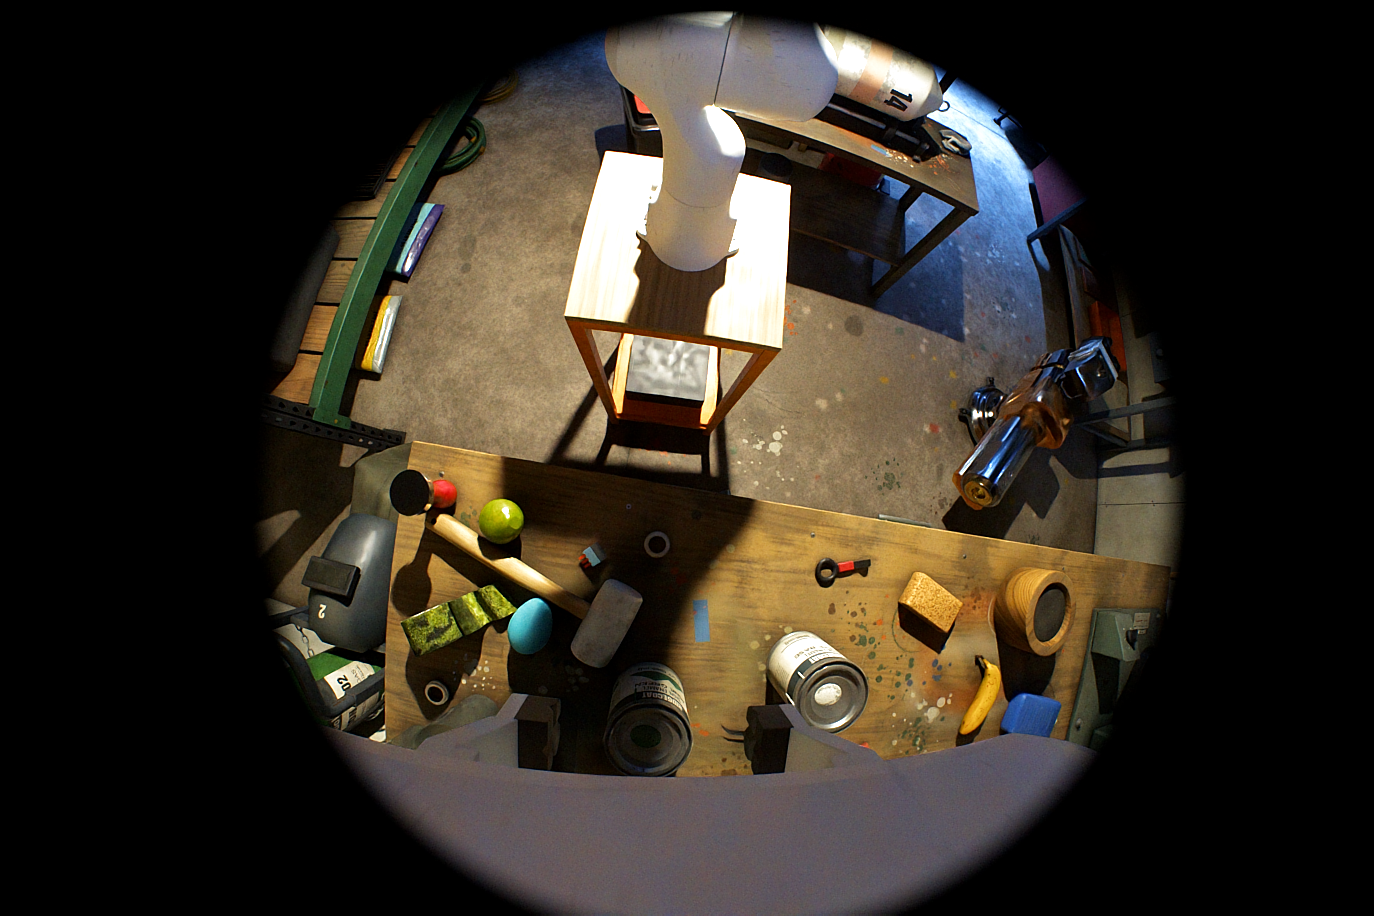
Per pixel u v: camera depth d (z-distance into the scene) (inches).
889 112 34.52
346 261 33.98
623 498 21.57
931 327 68.18
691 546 22.09
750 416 60.28
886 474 64.02
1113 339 67.13
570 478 21.11
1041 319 75.23
